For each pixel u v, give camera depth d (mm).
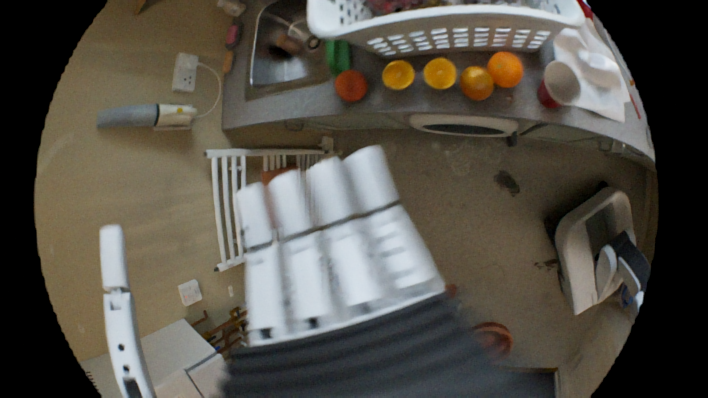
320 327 81
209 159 865
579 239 704
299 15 769
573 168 928
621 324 480
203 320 817
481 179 1237
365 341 55
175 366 517
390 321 61
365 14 485
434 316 56
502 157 1153
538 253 1110
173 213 745
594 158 832
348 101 552
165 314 700
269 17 736
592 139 527
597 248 742
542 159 1029
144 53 497
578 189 927
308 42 810
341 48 541
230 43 769
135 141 568
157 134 642
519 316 1199
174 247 754
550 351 1062
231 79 818
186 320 790
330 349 55
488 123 641
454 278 1405
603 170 802
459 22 288
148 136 611
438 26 315
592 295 652
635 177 616
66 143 307
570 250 734
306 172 1344
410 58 499
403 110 535
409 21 284
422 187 1421
